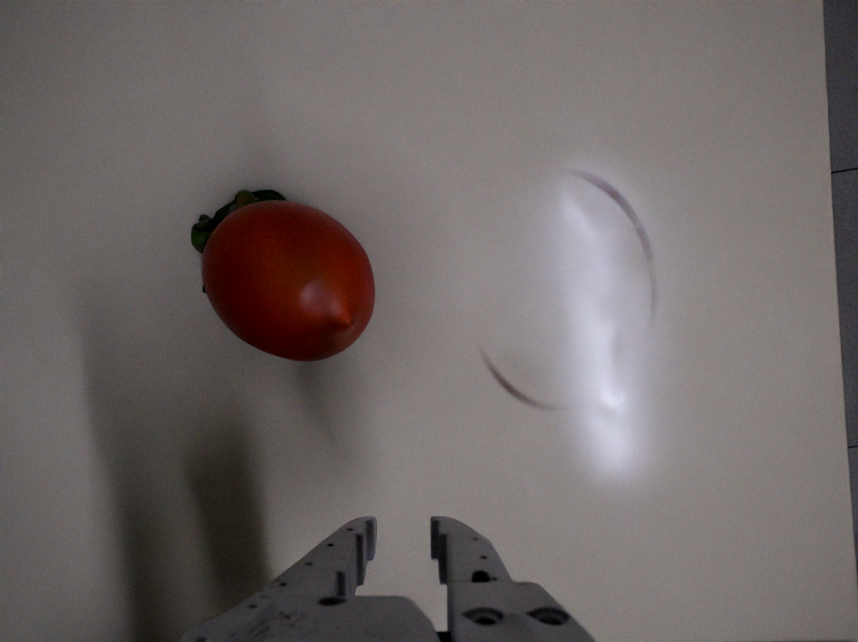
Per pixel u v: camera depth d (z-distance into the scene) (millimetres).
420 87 225
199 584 252
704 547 250
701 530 249
